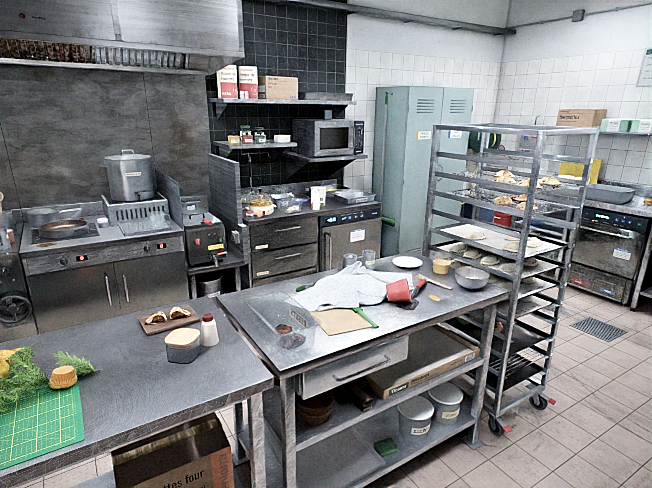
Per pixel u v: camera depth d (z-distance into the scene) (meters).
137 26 2.315
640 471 2.130
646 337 3.353
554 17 4.574
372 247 3.811
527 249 2.184
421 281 1.999
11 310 2.440
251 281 3.288
